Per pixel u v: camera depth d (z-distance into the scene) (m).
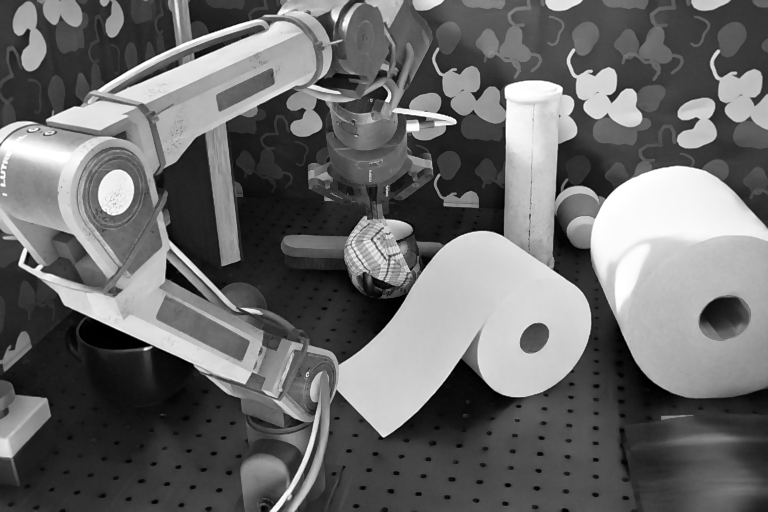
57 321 1.125
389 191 0.912
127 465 0.860
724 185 1.017
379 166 0.826
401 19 0.776
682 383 0.920
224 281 1.220
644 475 0.813
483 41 1.323
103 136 0.532
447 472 0.834
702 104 1.294
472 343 0.901
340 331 1.083
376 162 0.817
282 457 0.742
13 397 0.845
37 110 1.059
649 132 1.326
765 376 0.914
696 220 0.893
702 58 1.268
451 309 0.929
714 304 0.957
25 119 1.037
